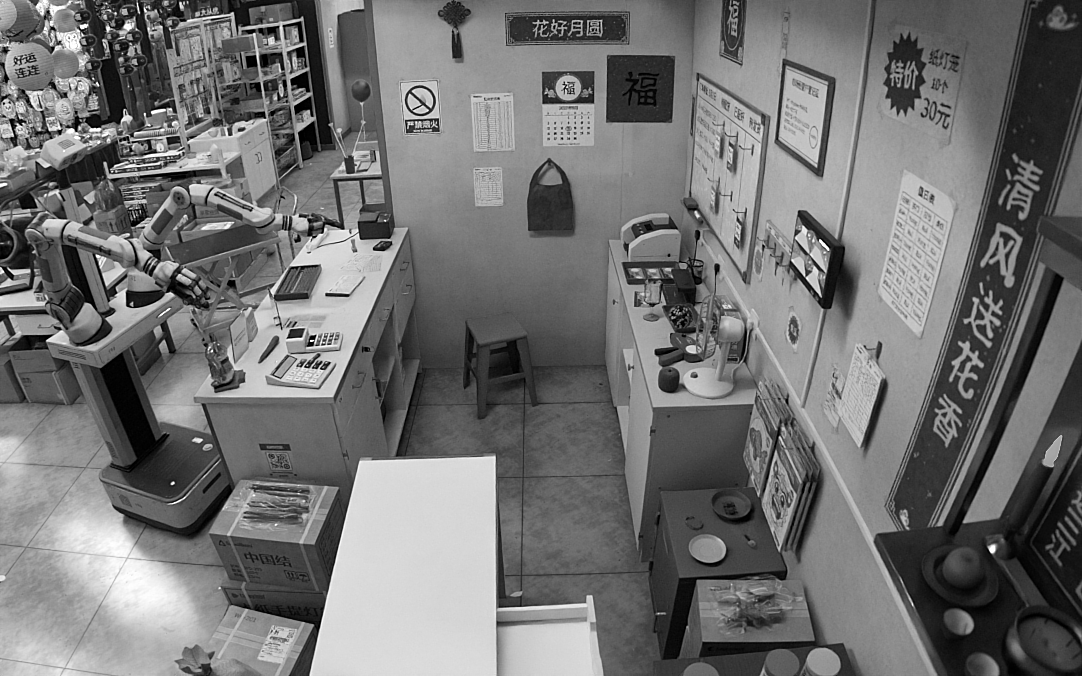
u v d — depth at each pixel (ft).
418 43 9.983
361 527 6.119
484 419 11.598
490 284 12.148
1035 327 2.405
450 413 11.773
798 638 5.364
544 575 8.564
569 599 8.202
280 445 7.472
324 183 24.555
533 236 11.665
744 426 7.490
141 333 8.052
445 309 12.417
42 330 10.916
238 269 16.252
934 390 3.876
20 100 22.651
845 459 5.222
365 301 9.021
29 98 23.104
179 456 9.445
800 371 6.258
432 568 5.680
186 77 20.427
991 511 3.226
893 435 4.422
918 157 3.962
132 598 8.051
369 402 8.647
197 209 16.380
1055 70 2.599
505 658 5.171
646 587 8.314
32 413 11.822
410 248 11.791
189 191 7.669
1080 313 2.569
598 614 7.976
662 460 7.747
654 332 8.731
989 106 3.150
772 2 6.383
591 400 12.005
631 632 7.712
